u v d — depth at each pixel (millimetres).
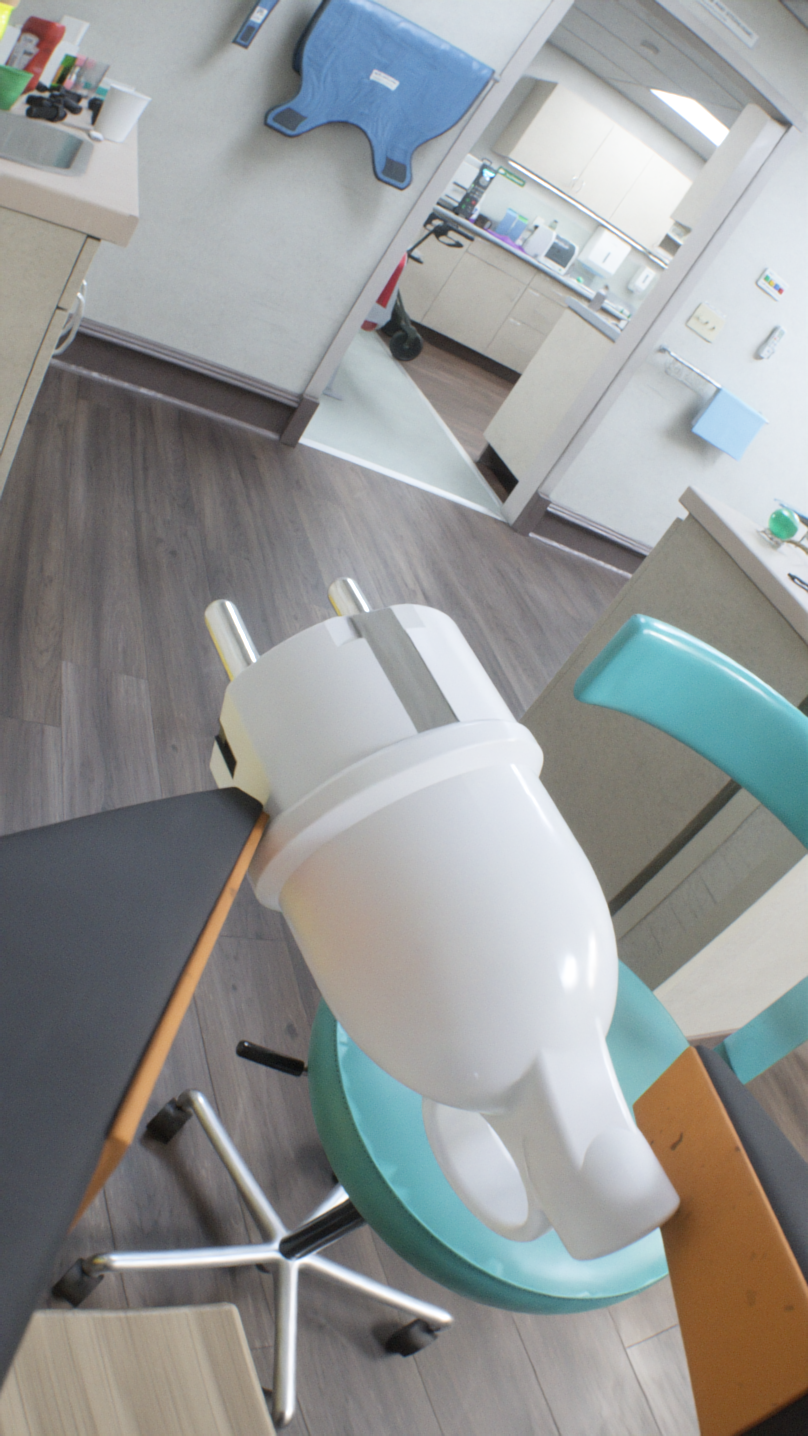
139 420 2509
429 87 2161
